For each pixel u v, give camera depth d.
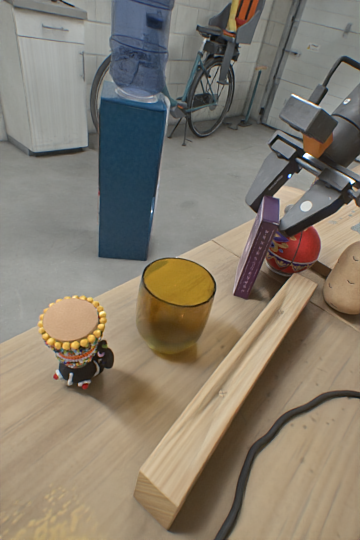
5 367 0.330
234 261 0.537
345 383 0.393
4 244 1.844
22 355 0.342
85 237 2.030
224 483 0.288
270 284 0.509
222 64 3.398
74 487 0.267
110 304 0.415
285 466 0.309
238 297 0.471
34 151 2.607
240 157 3.640
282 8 4.234
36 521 0.250
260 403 0.350
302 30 4.106
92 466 0.279
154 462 0.247
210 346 0.394
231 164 3.436
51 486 0.266
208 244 0.561
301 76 4.261
